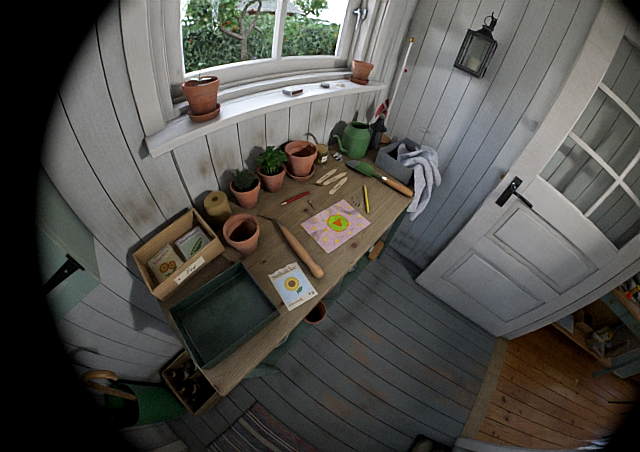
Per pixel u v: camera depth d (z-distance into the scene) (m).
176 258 0.405
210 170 0.495
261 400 0.798
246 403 0.759
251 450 0.579
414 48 0.846
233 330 0.363
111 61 0.142
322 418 0.817
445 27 0.709
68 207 0.163
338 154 0.847
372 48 0.728
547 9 0.416
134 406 0.360
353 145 0.840
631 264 0.550
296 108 0.637
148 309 0.462
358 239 0.617
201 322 0.347
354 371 1.046
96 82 0.136
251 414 0.721
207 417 0.621
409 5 0.673
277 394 0.849
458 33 0.697
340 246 0.586
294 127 0.686
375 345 1.182
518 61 0.624
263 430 0.681
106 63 0.135
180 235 0.453
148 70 0.212
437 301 1.487
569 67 0.501
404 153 0.963
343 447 0.719
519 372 1.156
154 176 0.350
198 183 0.480
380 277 1.523
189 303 0.352
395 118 1.127
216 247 0.447
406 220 1.485
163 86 0.279
